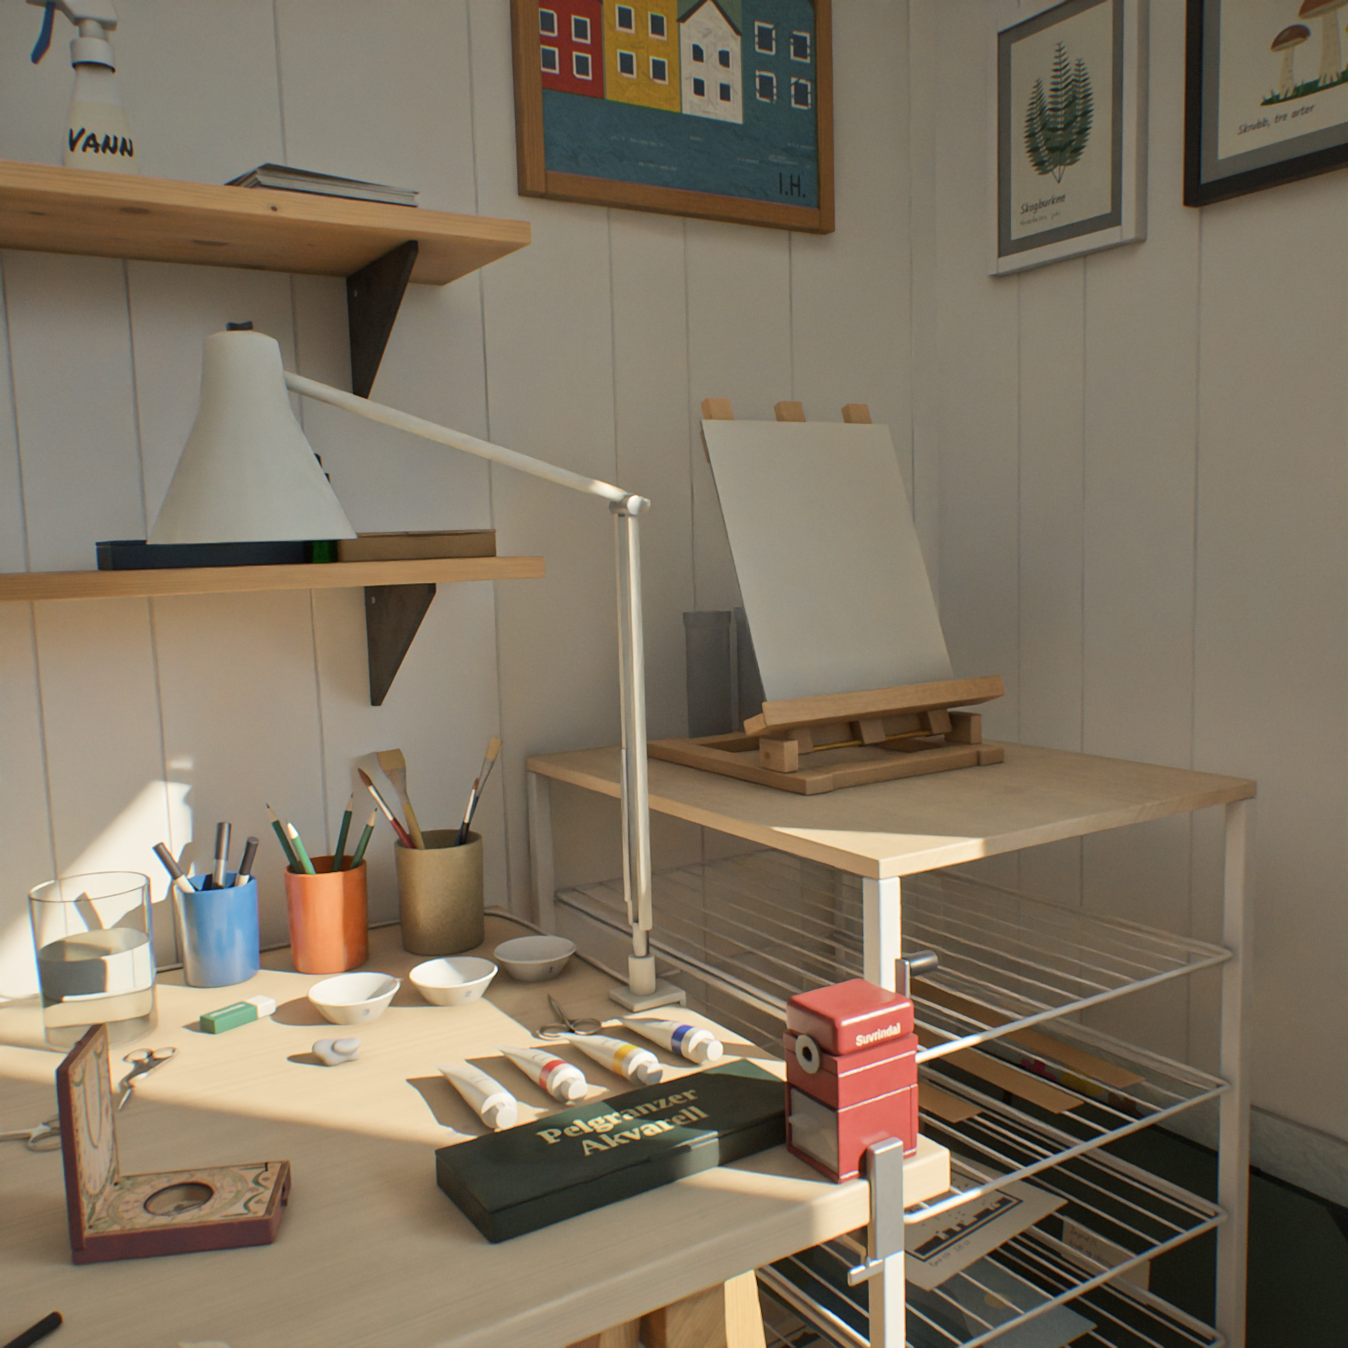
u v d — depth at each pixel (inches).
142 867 47.47
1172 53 53.61
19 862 45.23
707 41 56.93
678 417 58.48
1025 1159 61.55
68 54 44.03
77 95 40.18
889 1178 30.54
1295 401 50.37
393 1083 36.76
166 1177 30.25
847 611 49.56
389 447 51.27
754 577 47.70
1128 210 55.10
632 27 54.87
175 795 47.90
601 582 57.00
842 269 62.89
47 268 44.21
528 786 54.74
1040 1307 41.07
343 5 48.90
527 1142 30.91
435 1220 29.22
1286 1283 50.23
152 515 46.68
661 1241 28.06
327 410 49.81
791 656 47.57
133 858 47.28
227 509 32.27
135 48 45.14
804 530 49.58
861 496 51.60
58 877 45.95
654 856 59.70
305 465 33.80
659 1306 27.37
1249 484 52.35
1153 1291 55.38
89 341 45.10
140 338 45.98
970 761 49.10
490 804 54.94
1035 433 61.61
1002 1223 45.98
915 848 36.79
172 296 46.45
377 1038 40.16
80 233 41.60
